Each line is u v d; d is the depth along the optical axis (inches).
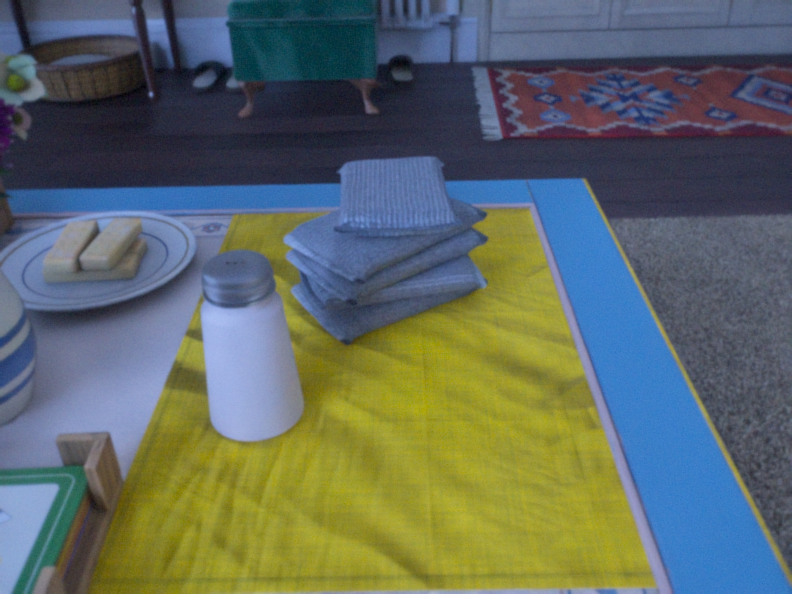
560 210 28.01
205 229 27.70
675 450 17.40
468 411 18.86
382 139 84.82
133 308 23.30
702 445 17.52
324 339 21.61
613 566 14.90
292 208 28.61
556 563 14.99
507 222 27.52
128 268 24.05
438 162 24.10
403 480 16.96
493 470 17.15
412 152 81.34
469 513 16.11
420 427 18.41
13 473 16.07
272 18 86.18
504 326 21.95
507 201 28.76
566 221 27.24
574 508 16.16
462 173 76.27
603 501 16.31
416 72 106.59
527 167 77.17
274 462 17.53
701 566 14.73
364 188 22.24
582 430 18.19
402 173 23.15
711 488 16.40
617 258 24.91
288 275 24.69
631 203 69.54
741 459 41.12
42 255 25.67
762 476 40.09
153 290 24.17
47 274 24.02
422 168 23.45
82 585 14.53
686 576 14.54
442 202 21.27
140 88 103.18
